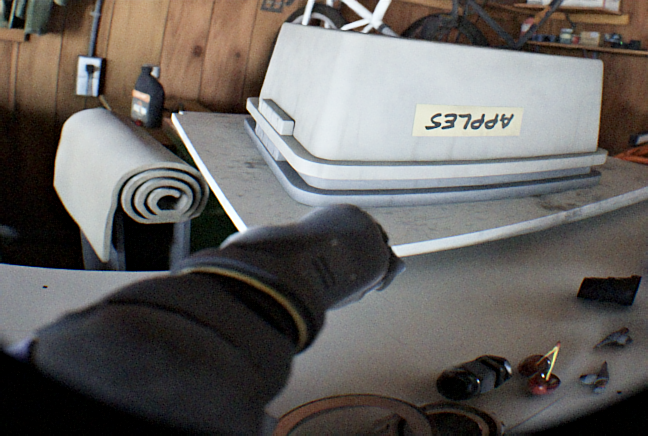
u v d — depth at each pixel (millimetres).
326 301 177
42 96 1617
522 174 644
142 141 881
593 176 676
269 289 139
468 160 606
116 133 898
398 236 454
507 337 302
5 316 202
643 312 315
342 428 170
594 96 706
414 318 341
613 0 2578
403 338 304
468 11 2168
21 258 1317
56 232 1591
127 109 1506
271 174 624
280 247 180
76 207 815
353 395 180
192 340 90
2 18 1477
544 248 519
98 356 70
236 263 147
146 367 71
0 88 1514
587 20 2789
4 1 1468
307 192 524
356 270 196
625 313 320
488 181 622
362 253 206
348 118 557
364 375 242
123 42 1816
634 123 2389
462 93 616
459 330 319
